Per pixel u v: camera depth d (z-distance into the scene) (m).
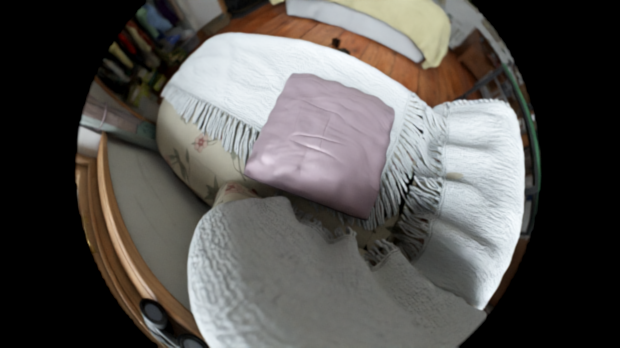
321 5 0.751
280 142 0.263
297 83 0.293
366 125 0.260
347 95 0.277
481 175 0.173
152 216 0.180
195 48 0.967
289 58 0.393
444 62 0.976
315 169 0.252
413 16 0.423
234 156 0.359
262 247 0.116
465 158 0.221
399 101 0.375
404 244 0.298
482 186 0.161
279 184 0.274
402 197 0.347
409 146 0.348
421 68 0.917
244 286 0.066
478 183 0.176
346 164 0.249
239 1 0.905
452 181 0.230
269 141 0.266
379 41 0.905
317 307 0.063
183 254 0.175
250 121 0.362
